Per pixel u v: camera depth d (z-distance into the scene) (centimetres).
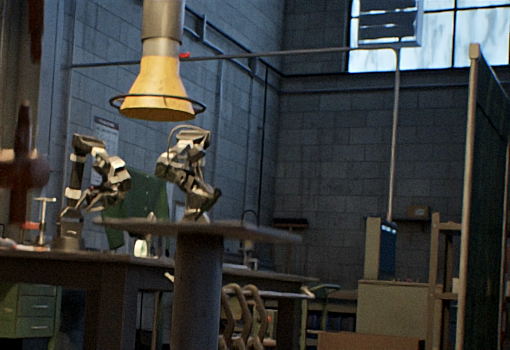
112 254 220.3
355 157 1135.1
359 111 1135.9
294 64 1178.7
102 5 787.0
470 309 366.2
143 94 346.2
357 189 1131.8
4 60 669.1
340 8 1154.4
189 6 937.7
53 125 675.0
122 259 219.0
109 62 724.1
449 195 1080.5
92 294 381.3
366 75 1134.3
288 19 1185.8
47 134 668.6
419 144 1099.8
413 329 555.3
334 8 1158.0
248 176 1099.6
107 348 227.0
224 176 1035.5
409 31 1083.2
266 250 1164.1
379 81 1126.4
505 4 1075.6
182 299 169.7
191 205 318.4
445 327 509.8
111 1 800.0
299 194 1166.0
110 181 305.7
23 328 586.7
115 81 811.8
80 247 338.0
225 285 281.4
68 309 759.2
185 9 917.9
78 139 331.4
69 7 741.9
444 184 1083.8
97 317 379.6
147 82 355.7
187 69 939.6
